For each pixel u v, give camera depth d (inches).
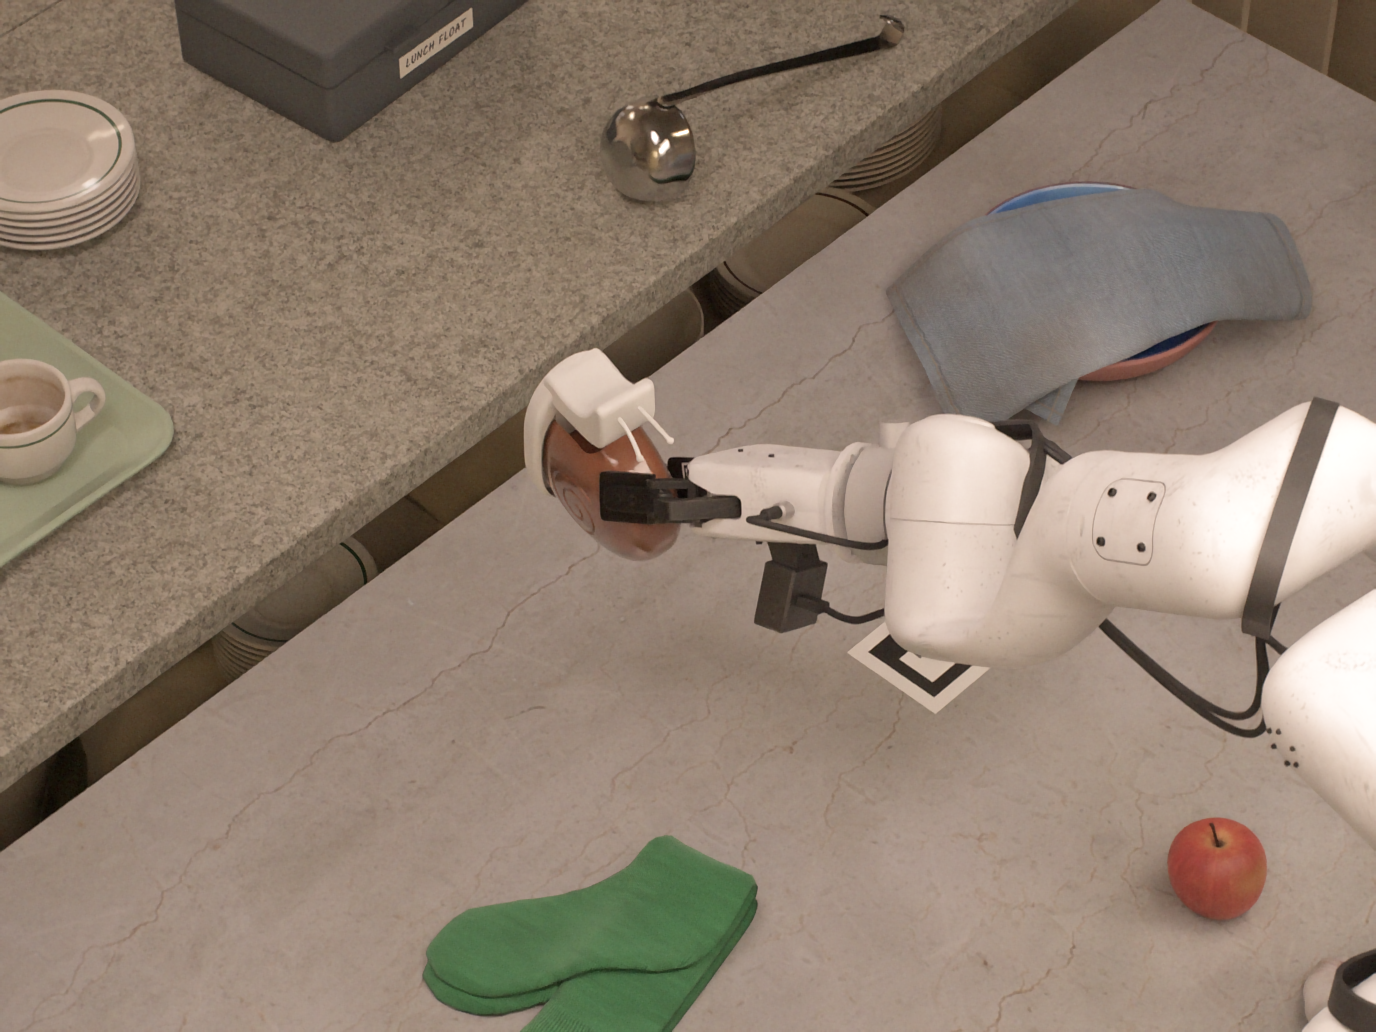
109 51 118.86
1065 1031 92.22
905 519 81.60
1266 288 106.67
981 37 118.84
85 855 96.53
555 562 103.70
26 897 95.58
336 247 112.10
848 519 85.83
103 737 119.03
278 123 116.23
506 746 98.98
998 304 107.20
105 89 117.51
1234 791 97.58
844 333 110.13
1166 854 96.12
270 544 103.41
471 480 122.34
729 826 96.96
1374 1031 70.72
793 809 97.33
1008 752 98.62
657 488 88.11
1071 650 101.15
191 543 103.47
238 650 117.70
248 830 97.06
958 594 81.09
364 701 100.16
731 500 86.97
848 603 102.47
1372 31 153.80
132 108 116.84
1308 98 117.52
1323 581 102.84
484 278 111.04
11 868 96.26
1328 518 72.75
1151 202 109.47
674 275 111.70
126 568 102.83
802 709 99.77
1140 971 93.49
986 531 81.21
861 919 94.76
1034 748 98.71
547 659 101.15
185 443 106.26
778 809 97.34
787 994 93.12
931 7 119.94
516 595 102.84
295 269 111.43
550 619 102.19
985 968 93.62
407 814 97.37
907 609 81.50
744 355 109.52
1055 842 96.45
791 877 95.74
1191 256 106.48
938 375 107.18
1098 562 74.95
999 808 97.27
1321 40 146.70
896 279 111.78
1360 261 112.09
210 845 96.72
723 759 98.57
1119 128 116.60
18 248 111.26
